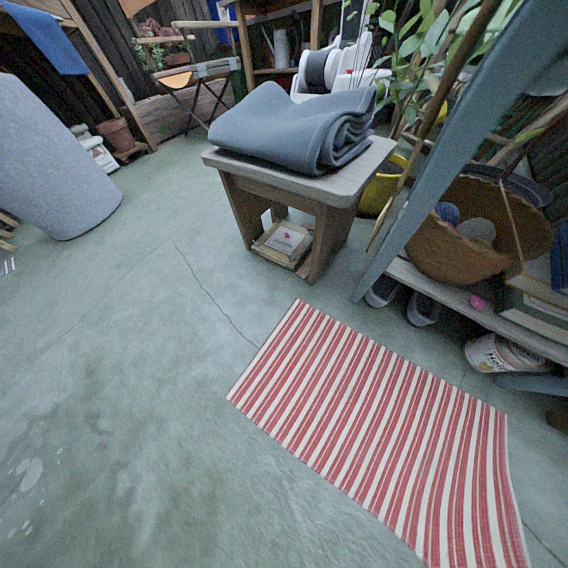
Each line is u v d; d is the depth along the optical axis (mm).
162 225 766
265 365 421
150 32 1113
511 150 478
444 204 328
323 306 498
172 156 1245
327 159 234
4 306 595
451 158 151
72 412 381
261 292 538
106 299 571
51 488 306
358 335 441
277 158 261
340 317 477
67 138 637
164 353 458
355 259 577
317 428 345
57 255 743
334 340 441
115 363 449
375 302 453
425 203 199
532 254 203
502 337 303
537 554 233
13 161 524
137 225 790
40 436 355
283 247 582
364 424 341
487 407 321
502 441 288
